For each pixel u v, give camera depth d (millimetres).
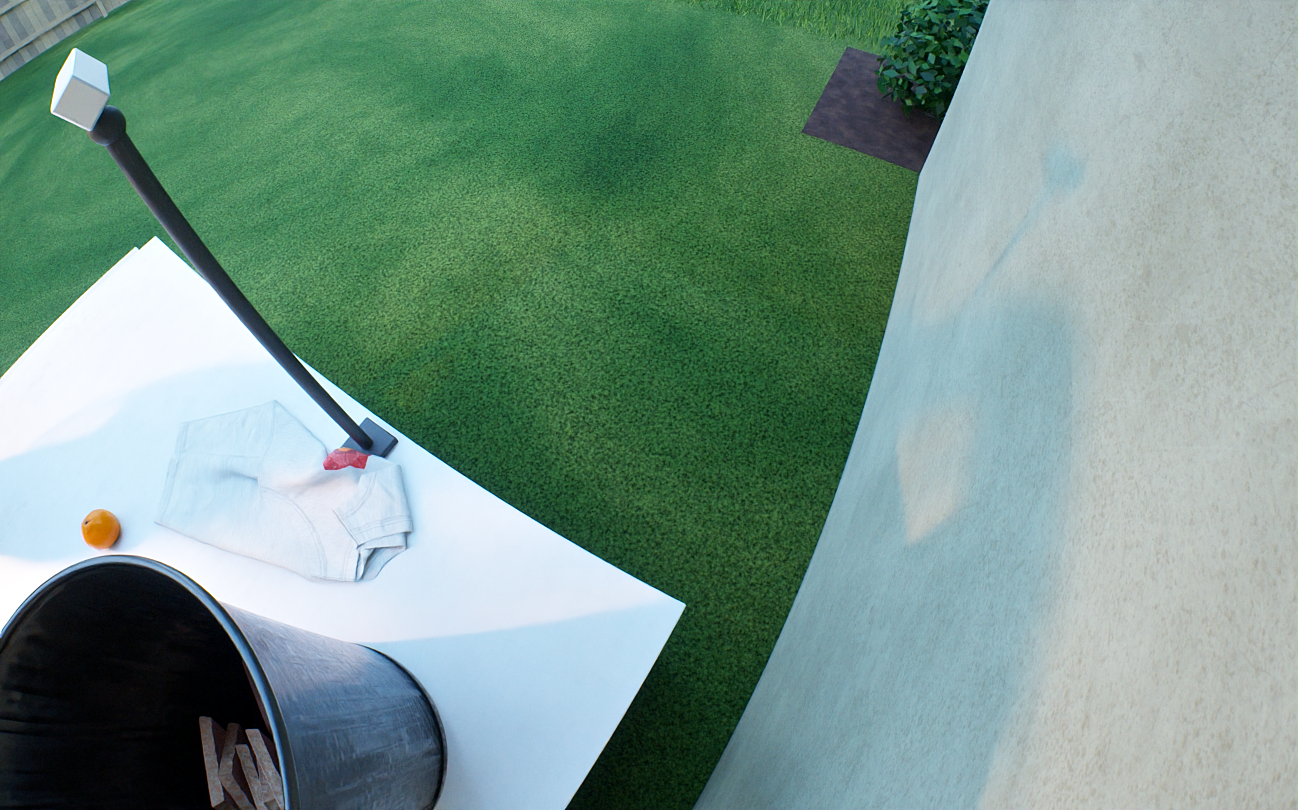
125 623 281
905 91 2533
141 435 649
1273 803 76
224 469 603
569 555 564
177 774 294
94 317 806
